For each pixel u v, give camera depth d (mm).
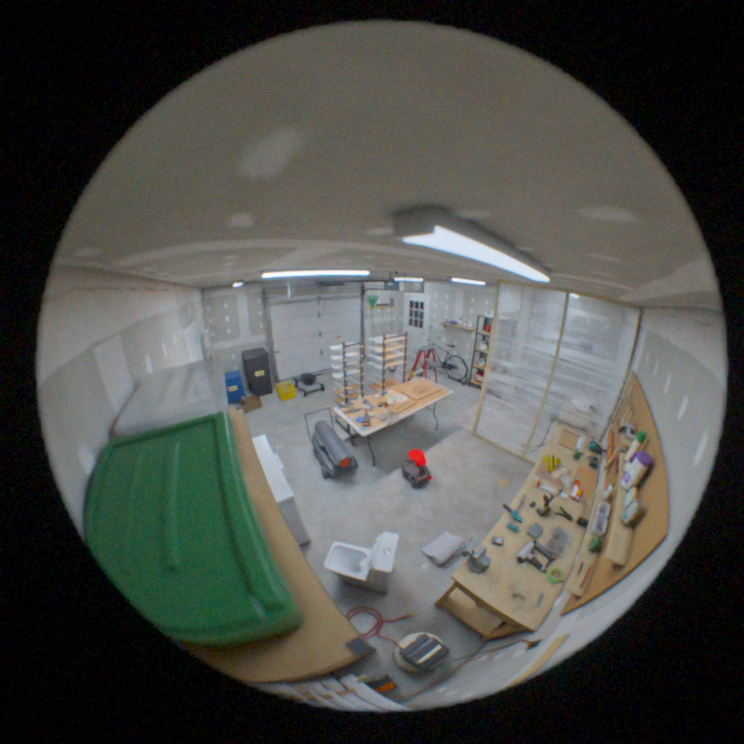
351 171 245
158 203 183
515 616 620
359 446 3461
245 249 737
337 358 3402
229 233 473
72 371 193
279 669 126
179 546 165
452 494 2541
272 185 258
